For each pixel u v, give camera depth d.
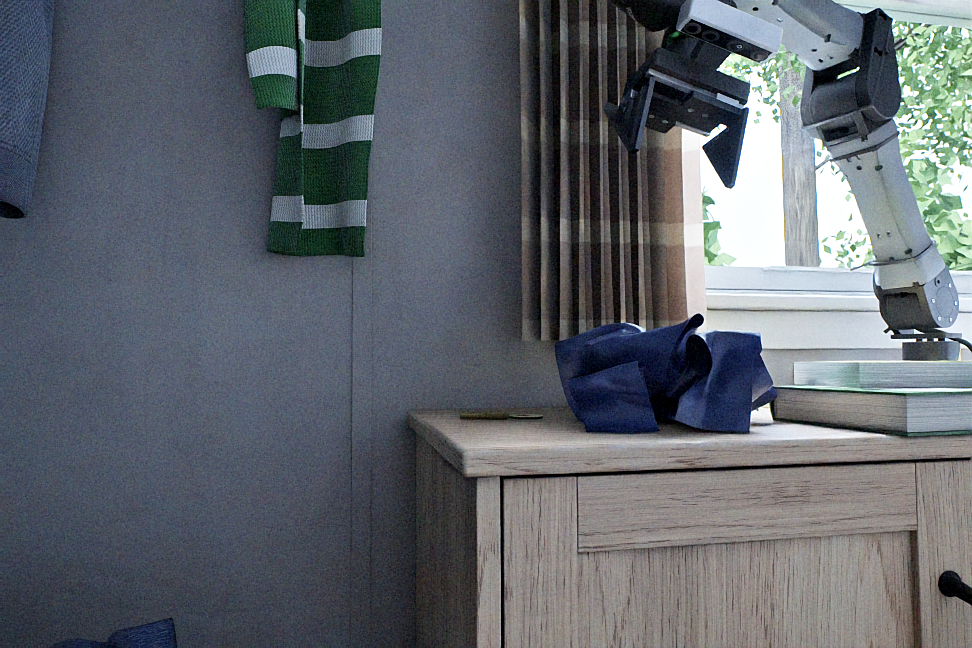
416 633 0.839
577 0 0.839
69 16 0.807
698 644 0.519
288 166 0.789
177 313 0.815
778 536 0.529
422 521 0.786
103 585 0.784
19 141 0.683
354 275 0.857
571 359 0.702
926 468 0.559
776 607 0.534
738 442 0.514
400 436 0.861
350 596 0.839
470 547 0.501
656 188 0.849
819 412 0.627
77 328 0.792
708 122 0.671
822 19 0.745
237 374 0.825
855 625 0.547
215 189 0.831
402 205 0.876
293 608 0.825
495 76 0.911
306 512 0.833
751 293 1.034
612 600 0.507
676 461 0.501
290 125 0.790
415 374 0.869
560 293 0.812
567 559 0.493
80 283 0.795
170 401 0.808
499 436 0.549
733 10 0.598
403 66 0.886
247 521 0.819
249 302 0.832
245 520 0.819
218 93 0.837
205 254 0.824
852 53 0.768
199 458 0.811
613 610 0.507
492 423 0.662
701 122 0.674
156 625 0.616
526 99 0.822
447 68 0.898
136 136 0.815
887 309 0.856
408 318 0.871
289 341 0.839
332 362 0.849
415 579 0.856
